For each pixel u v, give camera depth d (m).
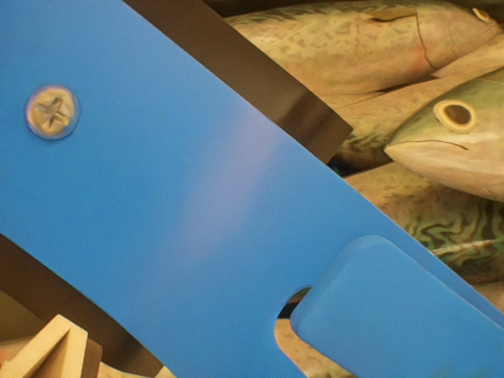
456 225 0.522
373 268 0.097
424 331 0.102
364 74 0.574
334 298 0.097
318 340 0.098
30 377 0.126
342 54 0.561
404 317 0.100
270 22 0.546
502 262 0.534
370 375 0.101
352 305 0.098
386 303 0.099
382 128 0.546
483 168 0.491
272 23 0.546
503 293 0.572
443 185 0.528
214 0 0.559
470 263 0.525
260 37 0.541
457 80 0.588
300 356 0.478
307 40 0.551
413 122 0.485
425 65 0.599
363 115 0.546
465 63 0.644
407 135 0.481
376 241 0.097
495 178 0.496
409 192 0.520
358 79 0.574
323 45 0.555
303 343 0.484
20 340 0.434
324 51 0.555
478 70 0.601
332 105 0.562
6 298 0.447
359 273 0.097
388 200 0.513
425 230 0.514
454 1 0.657
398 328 0.101
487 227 0.528
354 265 0.097
